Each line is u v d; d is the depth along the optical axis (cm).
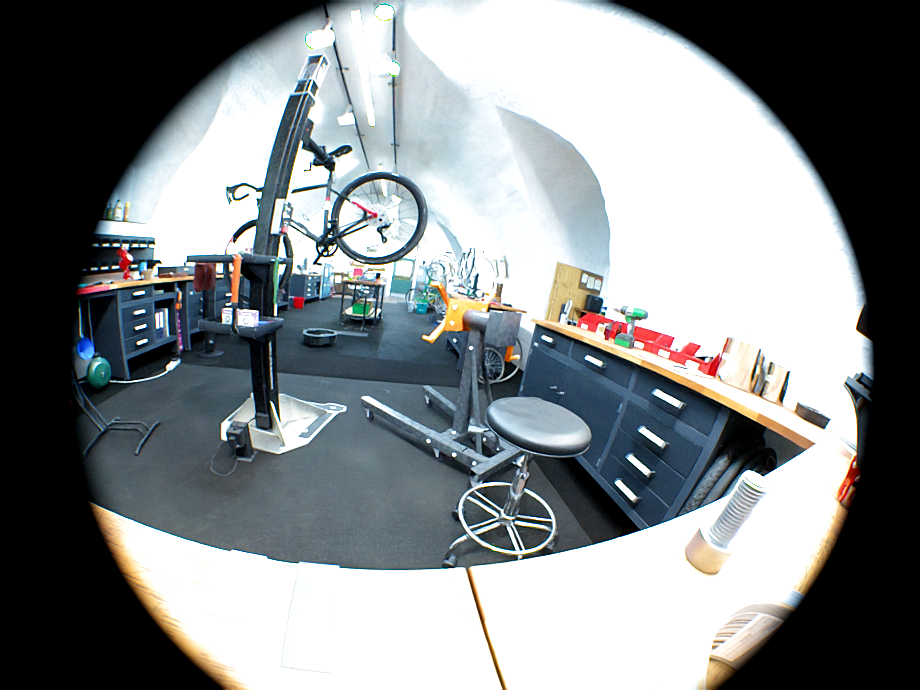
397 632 7.8
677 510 80.5
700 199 106.6
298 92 82.7
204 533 67.3
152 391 133.2
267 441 130.9
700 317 134.7
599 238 311.0
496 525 94.3
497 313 126.6
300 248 637.5
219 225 282.7
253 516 85.1
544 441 69.3
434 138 283.0
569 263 325.0
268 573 8.4
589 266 332.0
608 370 129.9
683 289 142.8
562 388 167.8
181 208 190.0
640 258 172.3
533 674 6.6
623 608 9.4
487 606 9.6
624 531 115.8
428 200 555.7
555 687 6.0
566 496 140.3
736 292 106.8
